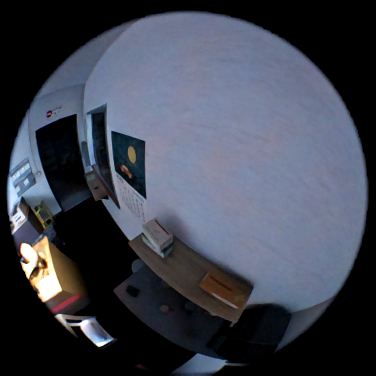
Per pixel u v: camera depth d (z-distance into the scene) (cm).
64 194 204.2
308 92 6.3
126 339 43.3
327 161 9.8
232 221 31.1
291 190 17.9
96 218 190.3
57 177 244.7
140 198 61.7
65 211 169.7
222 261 41.8
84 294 56.9
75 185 243.5
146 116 33.7
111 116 49.7
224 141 23.4
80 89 81.6
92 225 175.0
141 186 55.0
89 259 123.8
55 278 29.1
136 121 38.0
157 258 44.4
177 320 47.7
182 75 19.8
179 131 29.1
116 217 156.0
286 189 18.6
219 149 25.0
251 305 45.7
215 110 21.0
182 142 30.2
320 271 13.2
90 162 161.6
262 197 23.1
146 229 40.5
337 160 7.6
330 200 11.1
